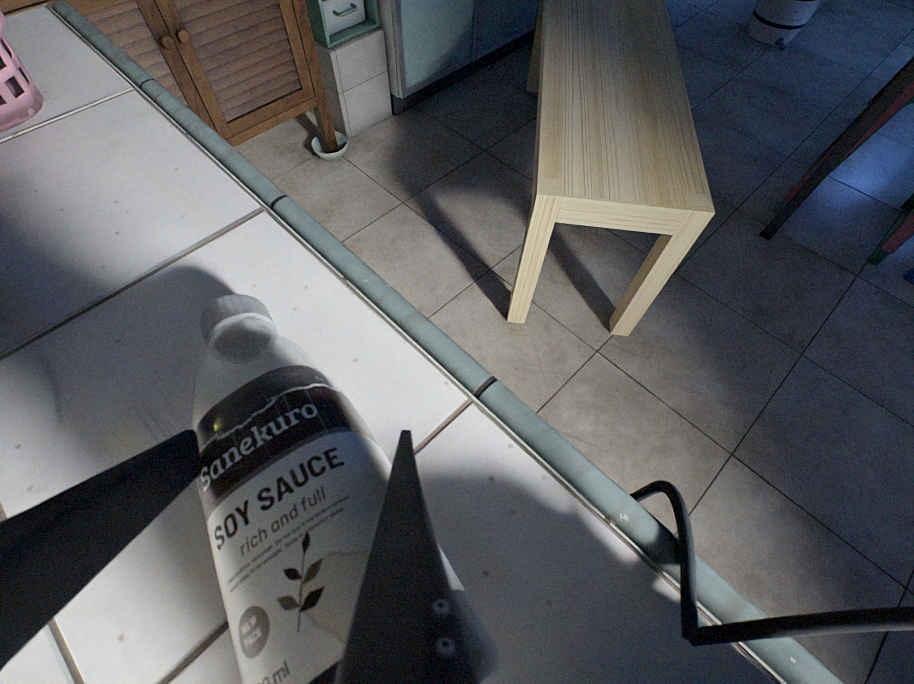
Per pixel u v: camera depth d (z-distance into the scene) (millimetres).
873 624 138
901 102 1131
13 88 364
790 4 1883
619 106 1004
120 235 291
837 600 914
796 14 1903
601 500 211
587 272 1340
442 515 207
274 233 294
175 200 308
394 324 259
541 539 202
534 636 183
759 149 1650
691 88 1845
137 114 356
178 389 236
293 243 290
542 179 876
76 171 321
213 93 1172
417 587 80
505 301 1281
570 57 1105
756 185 1550
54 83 376
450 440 225
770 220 1464
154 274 275
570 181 874
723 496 1015
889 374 1181
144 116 355
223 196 311
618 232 1426
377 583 81
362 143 1630
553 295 1295
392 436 225
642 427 1095
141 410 230
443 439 225
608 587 193
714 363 1189
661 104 1010
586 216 884
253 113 1282
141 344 250
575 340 1218
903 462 1061
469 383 241
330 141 1532
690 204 847
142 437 223
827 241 1421
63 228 293
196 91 1141
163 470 139
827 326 1256
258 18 1141
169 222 297
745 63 1950
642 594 192
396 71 1548
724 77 1891
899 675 852
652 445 1072
